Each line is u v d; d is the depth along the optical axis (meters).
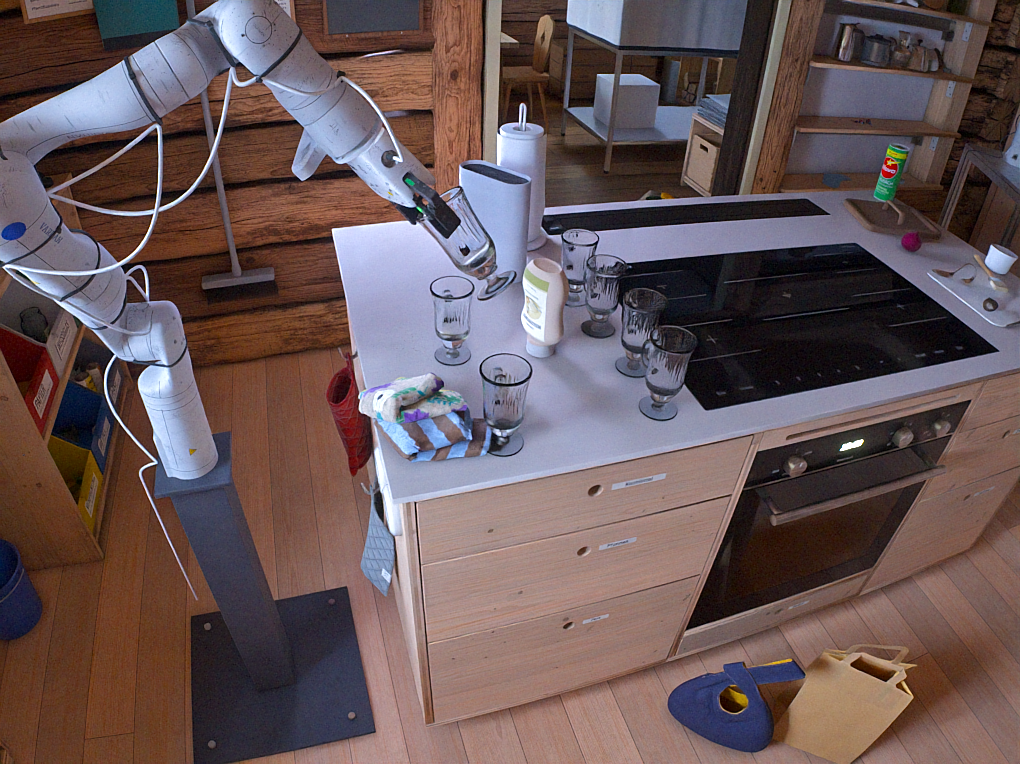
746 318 1.380
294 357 2.753
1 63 1.763
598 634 1.424
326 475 2.239
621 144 5.078
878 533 1.569
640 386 1.184
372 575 1.413
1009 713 1.568
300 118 0.716
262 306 2.633
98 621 1.738
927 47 2.693
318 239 2.517
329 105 0.706
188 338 2.569
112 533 1.988
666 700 1.651
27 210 0.585
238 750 1.484
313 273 2.564
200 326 2.554
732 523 1.304
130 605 1.790
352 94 0.726
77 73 1.870
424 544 1.062
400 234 1.624
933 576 1.957
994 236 3.353
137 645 1.693
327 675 1.661
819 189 2.954
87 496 1.870
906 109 3.036
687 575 1.379
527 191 1.332
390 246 1.572
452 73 2.244
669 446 1.067
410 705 1.623
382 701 1.627
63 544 1.820
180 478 1.144
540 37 4.931
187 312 2.503
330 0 1.977
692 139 4.230
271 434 2.384
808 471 1.275
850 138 3.055
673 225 1.730
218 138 0.660
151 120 0.634
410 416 1.023
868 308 1.443
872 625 1.822
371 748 1.528
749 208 1.855
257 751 1.487
